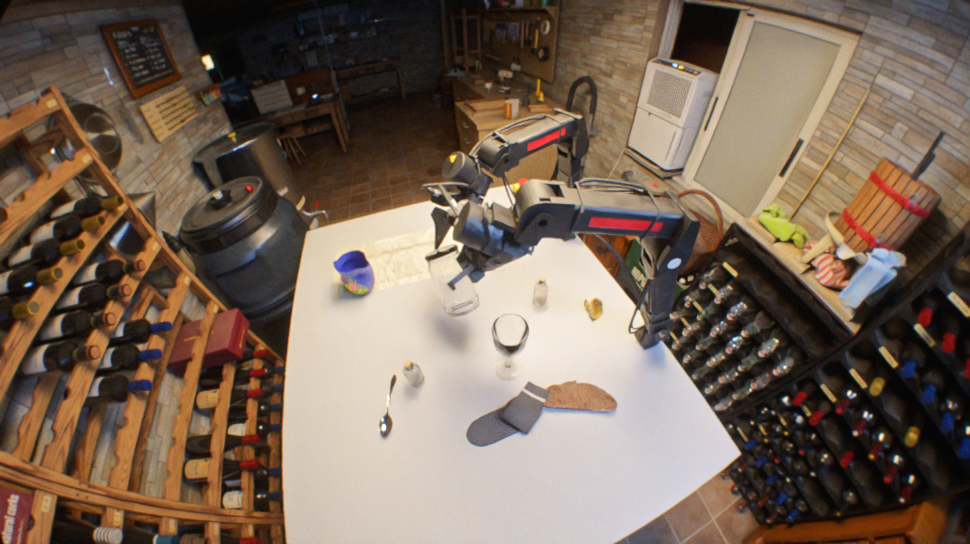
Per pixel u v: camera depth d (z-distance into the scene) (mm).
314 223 1648
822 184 760
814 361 716
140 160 728
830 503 661
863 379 551
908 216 407
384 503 478
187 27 929
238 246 900
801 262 760
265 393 1051
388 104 5482
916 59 326
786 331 853
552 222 368
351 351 711
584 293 842
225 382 794
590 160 2181
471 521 463
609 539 430
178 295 673
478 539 441
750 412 1001
